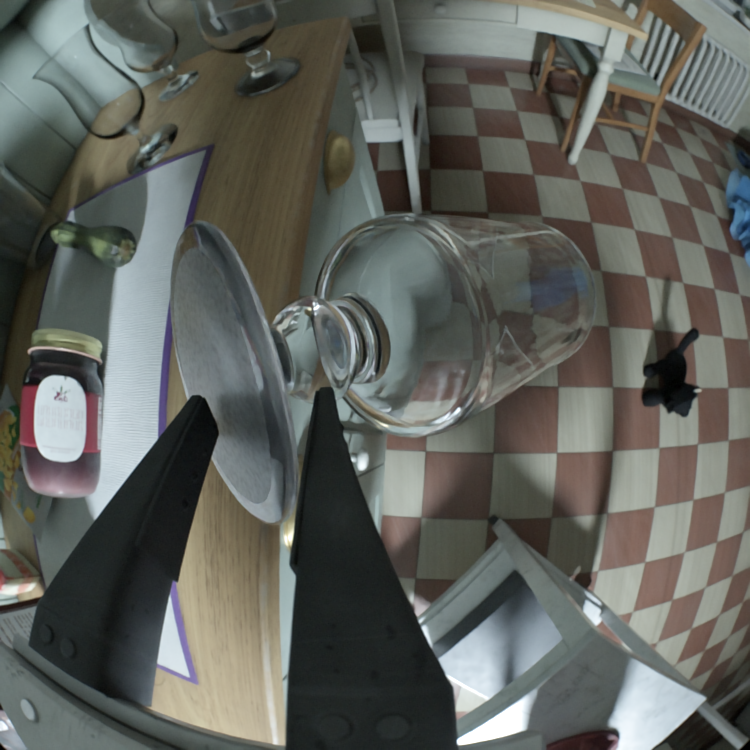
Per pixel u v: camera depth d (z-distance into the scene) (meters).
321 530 0.059
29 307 0.321
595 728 0.213
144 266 0.279
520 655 0.613
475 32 1.125
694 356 0.954
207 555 0.223
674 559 0.823
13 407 0.248
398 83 0.642
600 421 0.988
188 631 0.212
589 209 1.124
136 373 0.258
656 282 1.030
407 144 0.868
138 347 0.263
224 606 0.213
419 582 0.983
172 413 0.248
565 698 0.245
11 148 0.243
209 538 0.225
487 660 0.624
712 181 1.044
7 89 0.171
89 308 0.286
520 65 1.263
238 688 0.196
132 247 0.268
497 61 1.274
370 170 0.656
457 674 0.627
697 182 1.060
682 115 1.126
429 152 1.273
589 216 1.119
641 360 0.996
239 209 0.275
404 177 1.262
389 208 1.242
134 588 0.050
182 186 0.293
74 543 0.241
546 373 1.047
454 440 1.056
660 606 0.788
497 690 0.595
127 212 0.303
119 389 0.259
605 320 1.043
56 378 0.196
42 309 0.307
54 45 0.200
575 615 0.326
